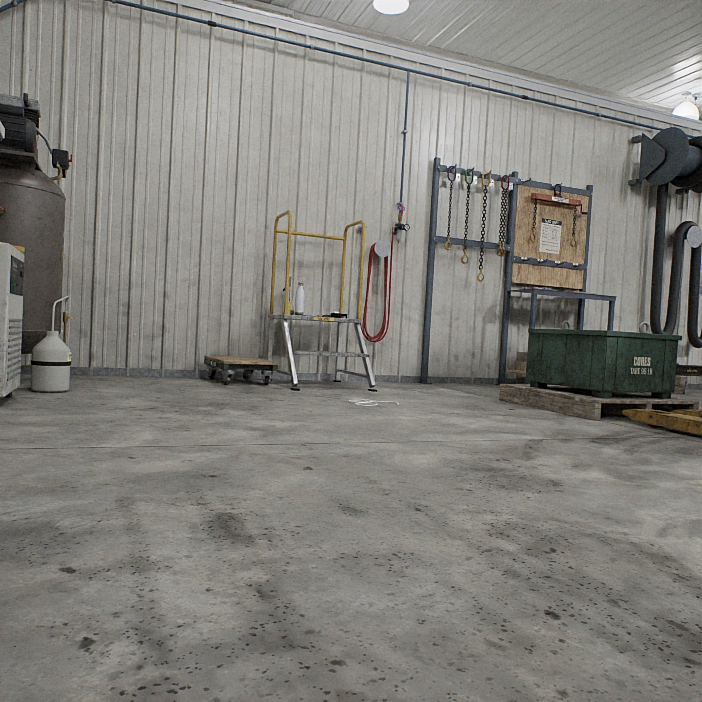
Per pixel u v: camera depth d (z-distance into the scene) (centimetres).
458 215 554.5
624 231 630.0
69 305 441.6
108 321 452.3
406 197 536.4
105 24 438.7
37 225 356.8
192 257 471.6
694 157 589.0
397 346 541.2
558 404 372.5
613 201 622.4
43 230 360.3
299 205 499.1
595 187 612.9
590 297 558.3
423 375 544.2
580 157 603.9
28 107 381.1
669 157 588.1
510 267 571.9
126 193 451.9
